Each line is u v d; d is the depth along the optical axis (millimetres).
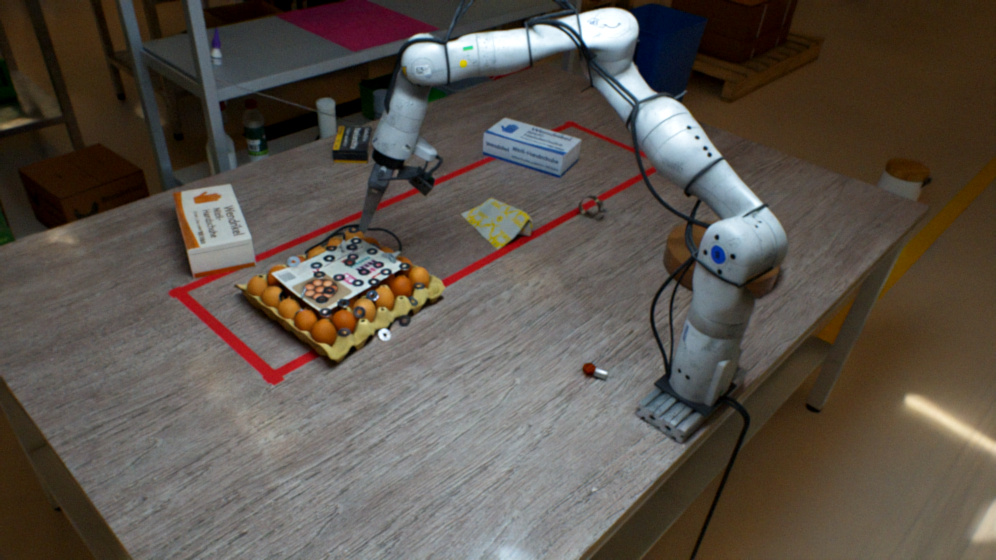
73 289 1423
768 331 1433
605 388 1282
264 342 1330
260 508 1050
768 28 4499
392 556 1000
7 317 1349
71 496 1646
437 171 1886
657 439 1194
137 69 2015
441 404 1230
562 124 2157
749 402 1994
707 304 1107
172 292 1431
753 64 4425
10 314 1356
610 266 1583
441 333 1376
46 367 1252
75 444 1125
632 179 1906
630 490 1109
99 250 1530
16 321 1341
